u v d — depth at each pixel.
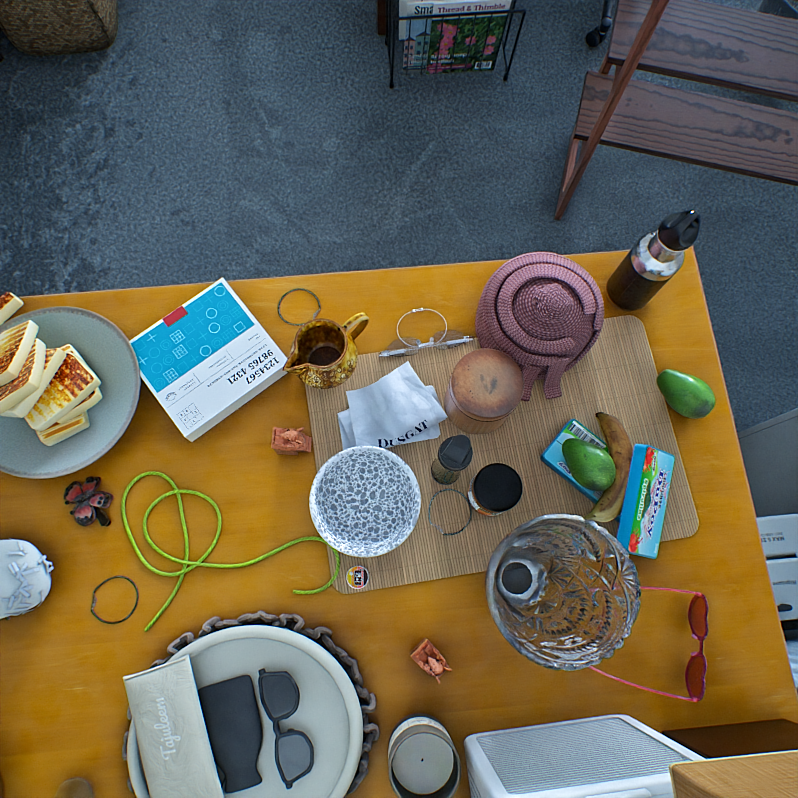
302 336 0.942
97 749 0.836
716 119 1.605
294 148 1.921
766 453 1.502
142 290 1.002
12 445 0.904
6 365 0.851
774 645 0.877
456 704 0.854
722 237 1.859
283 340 0.983
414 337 0.987
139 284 1.803
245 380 0.930
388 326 0.991
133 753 0.786
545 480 0.930
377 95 1.972
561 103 1.971
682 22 1.380
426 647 0.821
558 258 0.895
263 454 0.938
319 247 1.838
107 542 0.903
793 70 1.350
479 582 0.894
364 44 2.021
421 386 0.942
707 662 0.870
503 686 0.860
